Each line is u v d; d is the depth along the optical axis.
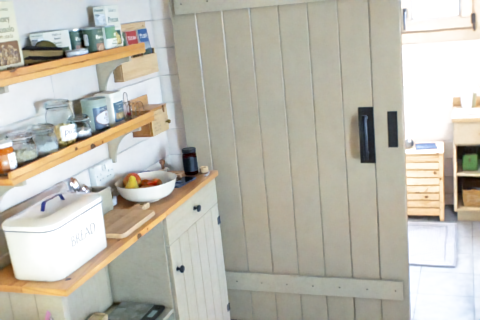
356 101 2.948
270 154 3.163
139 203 2.682
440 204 4.603
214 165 3.286
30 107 2.332
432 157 4.535
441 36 4.619
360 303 3.220
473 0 4.490
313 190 3.140
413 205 4.673
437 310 3.393
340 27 2.882
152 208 2.663
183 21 3.128
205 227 3.038
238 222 3.329
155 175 2.896
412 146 4.680
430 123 4.831
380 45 2.844
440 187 4.570
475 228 4.433
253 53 3.057
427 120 4.832
